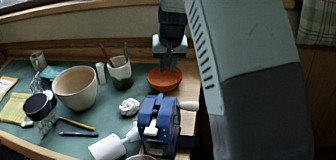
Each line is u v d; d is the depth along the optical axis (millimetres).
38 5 1010
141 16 870
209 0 153
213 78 162
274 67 143
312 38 671
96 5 867
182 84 780
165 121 466
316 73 830
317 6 592
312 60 805
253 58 144
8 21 1020
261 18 149
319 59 789
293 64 145
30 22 1002
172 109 488
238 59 143
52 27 992
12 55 1164
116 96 757
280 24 150
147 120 474
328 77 824
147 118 476
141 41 931
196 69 847
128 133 559
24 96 773
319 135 1048
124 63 802
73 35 994
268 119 137
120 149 514
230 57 144
